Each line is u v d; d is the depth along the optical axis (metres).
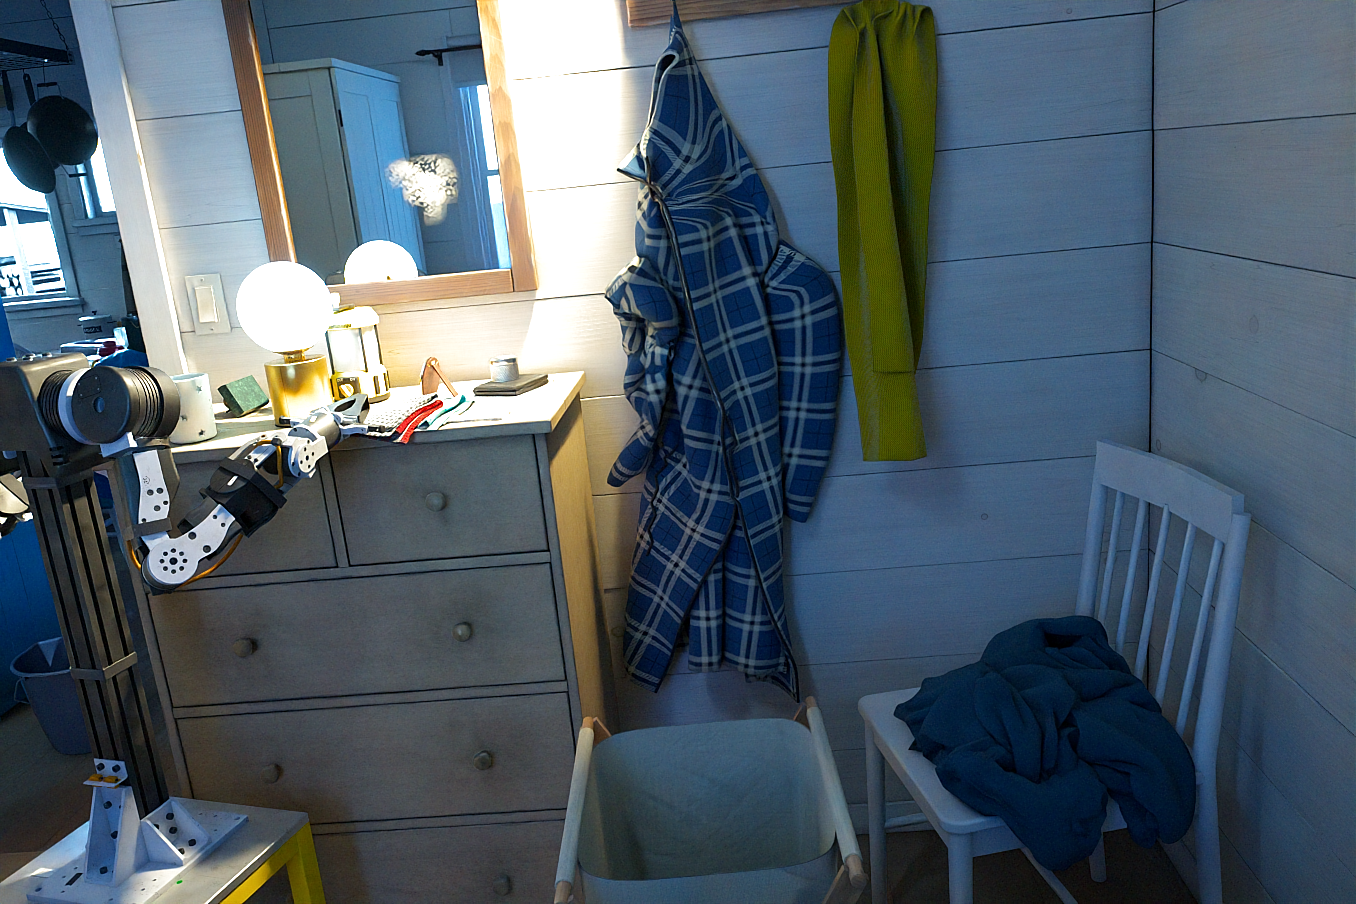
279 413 1.860
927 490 2.177
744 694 2.307
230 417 2.007
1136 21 1.945
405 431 1.725
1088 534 1.975
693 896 1.308
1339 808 1.522
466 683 1.865
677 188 1.894
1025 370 2.109
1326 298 1.448
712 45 1.987
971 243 2.053
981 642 2.254
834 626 2.260
